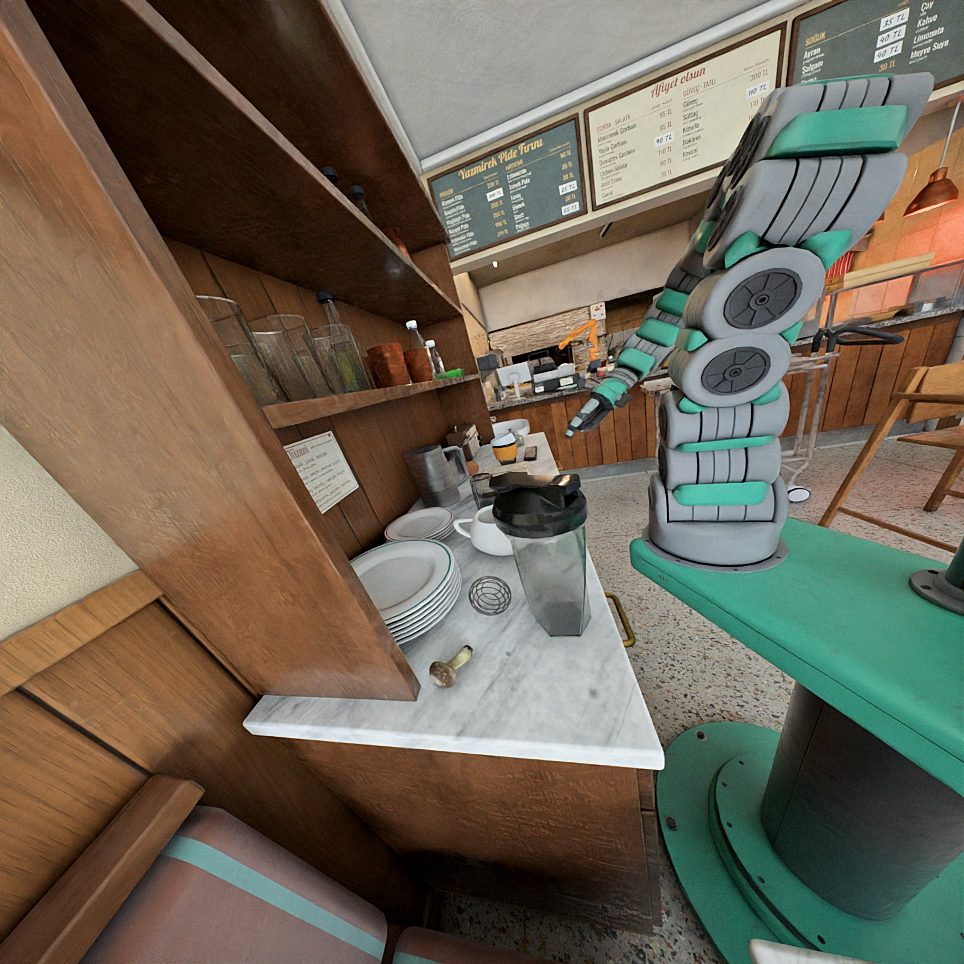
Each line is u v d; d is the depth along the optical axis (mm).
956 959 453
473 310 3861
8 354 207
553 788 336
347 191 762
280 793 407
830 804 427
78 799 251
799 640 321
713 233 320
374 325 916
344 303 772
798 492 1732
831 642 309
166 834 251
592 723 278
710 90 1662
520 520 286
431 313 1096
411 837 509
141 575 305
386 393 415
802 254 268
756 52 1580
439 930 657
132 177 291
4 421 237
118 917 227
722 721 884
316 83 498
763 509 403
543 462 1031
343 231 463
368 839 536
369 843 536
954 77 1514
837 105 251
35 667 235
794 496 1748
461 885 604
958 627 295
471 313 3494
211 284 429
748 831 608
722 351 324
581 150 1843
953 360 1969
